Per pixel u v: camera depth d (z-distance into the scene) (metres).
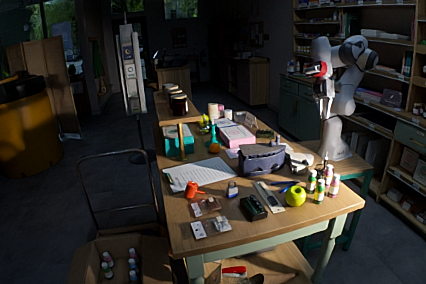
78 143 3.755
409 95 1.603
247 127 1.673
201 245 0.760
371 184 2.106
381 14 1.929
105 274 1.012
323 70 0.969
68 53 6.509
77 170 1.295
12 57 3.141
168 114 1.226
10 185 2.637
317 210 0.863
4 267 1.501
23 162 2.750
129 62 2.633
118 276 1.051
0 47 5.817
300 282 1.146
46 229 1.944
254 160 1.083
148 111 5.092
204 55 7.317
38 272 1.505
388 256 1.446
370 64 1.206
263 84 4.605
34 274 1.483
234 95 5.690
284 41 3.812
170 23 6.870
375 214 1.865
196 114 1.196
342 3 2.075
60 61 3.495
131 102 2.793
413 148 1.551
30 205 2.267
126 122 4.535
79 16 4.341
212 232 0.812
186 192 0.979
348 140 2.462
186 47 7.258
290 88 3.186
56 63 3.526
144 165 2.972
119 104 5.864
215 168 1.193
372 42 2.141
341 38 2.344
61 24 6.125
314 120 2.789
